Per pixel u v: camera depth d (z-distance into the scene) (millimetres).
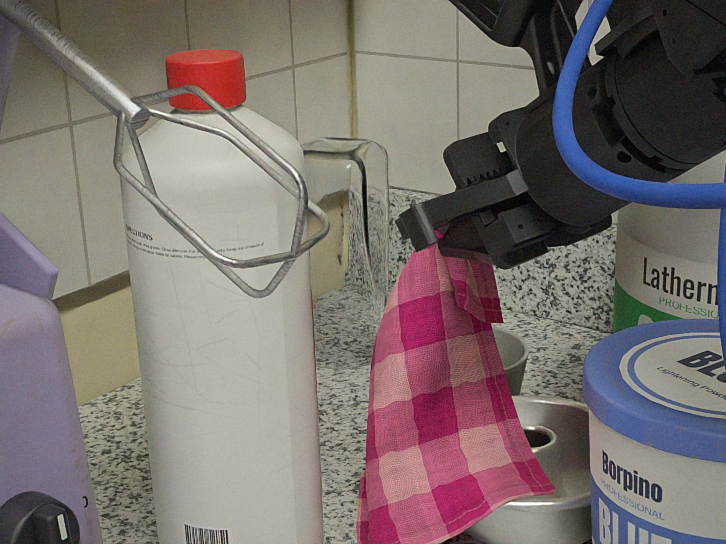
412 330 596
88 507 478
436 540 582
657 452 485
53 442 460
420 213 476
